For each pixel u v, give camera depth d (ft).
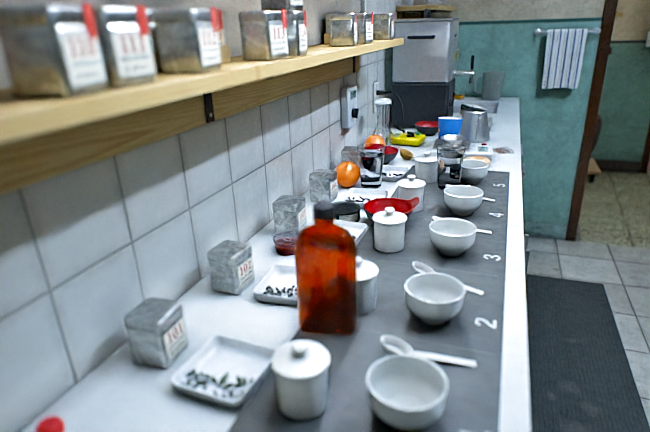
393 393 2.009
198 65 2.027
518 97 9.462
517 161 5.300
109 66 1.617
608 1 8.377
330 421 1.927
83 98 1.434
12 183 1.774
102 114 1.503
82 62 1.454
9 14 1.345
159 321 2.170
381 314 2.618
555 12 8.739
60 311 2.055
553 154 9.620
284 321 2.587
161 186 2.590
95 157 2.125
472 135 6.126
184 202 2.796
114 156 2.254
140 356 2.260
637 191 12.741
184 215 2.808
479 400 2.007
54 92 1.412
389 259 3.219
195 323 2.596
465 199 3.759
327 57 3.290
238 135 3.291
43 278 1.960
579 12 8.613
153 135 2.463
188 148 2.780
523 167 5.851
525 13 8.907
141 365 2.286
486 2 9.061
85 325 2.191
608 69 13.563
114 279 2.333
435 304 2.377
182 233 2.807
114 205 2.285
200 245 2.993
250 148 3.465
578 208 9.793
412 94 6.848
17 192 1.817
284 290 2.845
